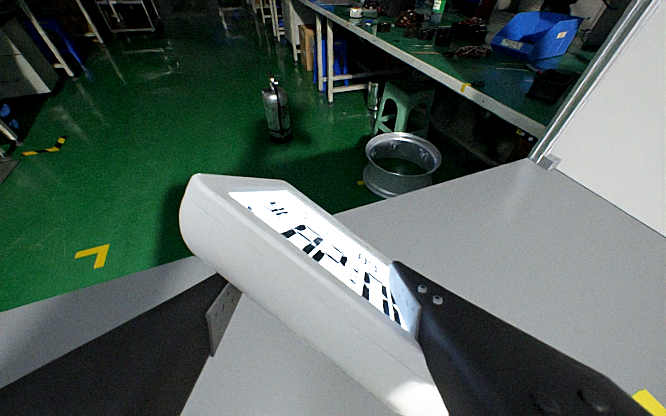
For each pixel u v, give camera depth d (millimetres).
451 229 473
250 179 132
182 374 66
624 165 502
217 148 1970
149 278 386
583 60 1197
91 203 1523
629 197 508
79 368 57
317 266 90
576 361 64
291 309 89
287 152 1962
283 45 4039
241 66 3292
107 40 3926
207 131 2141
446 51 1148
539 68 1087
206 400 285
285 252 86
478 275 407
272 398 289
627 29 433
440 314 81
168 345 65
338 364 93
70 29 3659
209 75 3036
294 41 3227
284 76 3091
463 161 1951
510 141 2183
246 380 300
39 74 2342
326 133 2179
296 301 88
